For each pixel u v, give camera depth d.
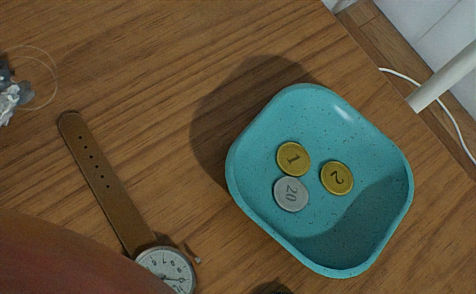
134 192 0.408
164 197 0.414
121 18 0.454
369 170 0.462
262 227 0.400
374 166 0.463
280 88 0.475
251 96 0.464
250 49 0.480
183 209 0.415
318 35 0.507
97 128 0.417
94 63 0.434
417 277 0.452
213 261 0.408
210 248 0.410
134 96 0.434
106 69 0.435
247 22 0.489
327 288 0.426
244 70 0.471
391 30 1.675
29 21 0.430
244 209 0.400
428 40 1.626
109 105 0.426
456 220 0.482
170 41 0.460
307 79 0.487
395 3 1.642
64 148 0.404
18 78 0.412
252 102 0.463
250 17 0.491
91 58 0.434
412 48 1.675
